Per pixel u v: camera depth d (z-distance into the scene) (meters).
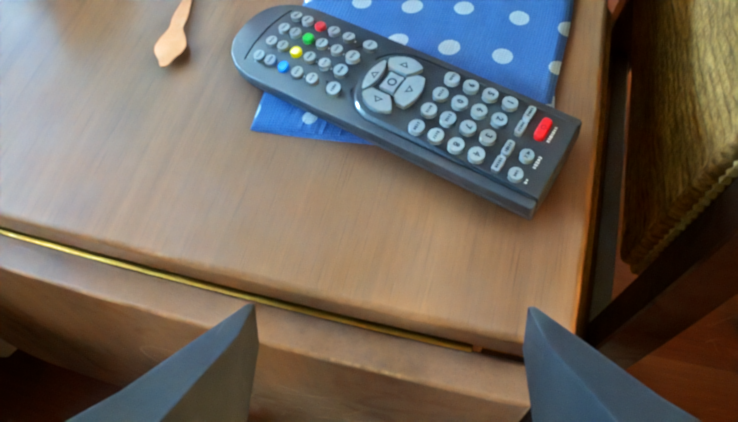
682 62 0.389
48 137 0.324
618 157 0.669
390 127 0.290
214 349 0.104
